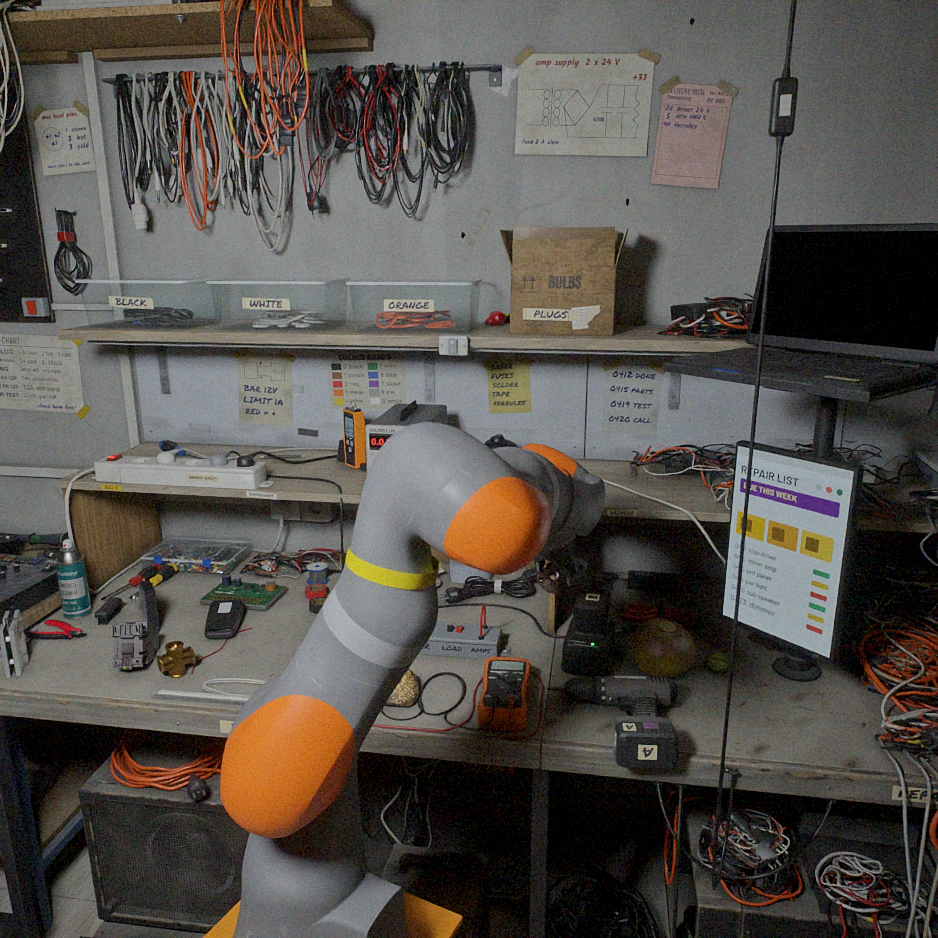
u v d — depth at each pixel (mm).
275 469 1926
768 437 1920
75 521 1888
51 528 2328
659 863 2173
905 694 1457
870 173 1742
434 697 1512
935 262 1299
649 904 2040
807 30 1689
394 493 932
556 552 1430
